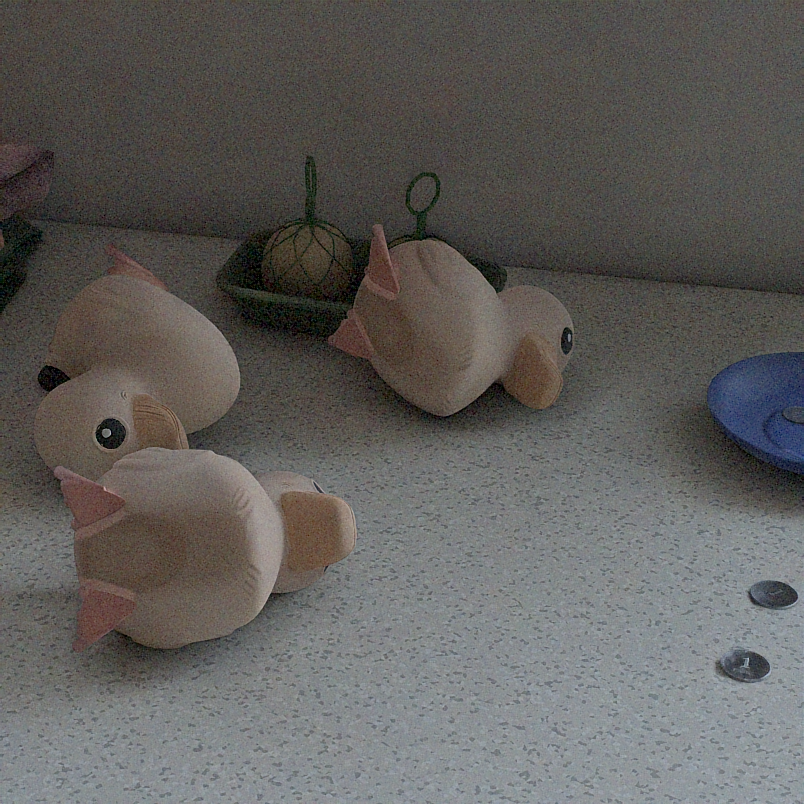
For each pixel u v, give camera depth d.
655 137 1.172
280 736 0.800
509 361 1.037
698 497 0.983
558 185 1.196
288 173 1.217
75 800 0.759
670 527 0.957
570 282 1.204
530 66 1.161
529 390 1.034
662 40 1.142
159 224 1.247
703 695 0.837
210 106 1.202
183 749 0.789
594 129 1.175
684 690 0.840
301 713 0.814
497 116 1.180
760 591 0.908
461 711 0.820
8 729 0.795
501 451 1.015
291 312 1.110
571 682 0.841
